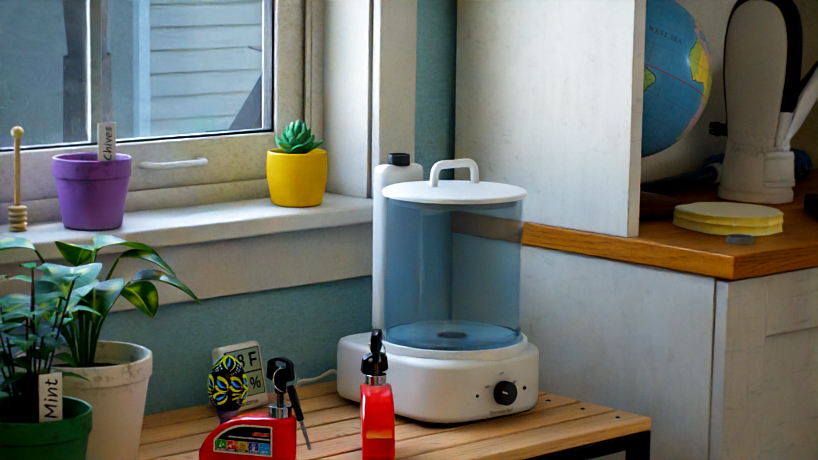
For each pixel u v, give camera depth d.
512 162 2.506
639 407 2.394
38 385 1.839
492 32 2.510
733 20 2.702
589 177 2.416
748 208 2.477
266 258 2.404
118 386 1.982
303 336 2.475
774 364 2.372
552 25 2.436
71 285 1.834
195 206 2.429
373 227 2.359
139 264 2.283
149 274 2.058
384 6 2.476
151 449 2.128
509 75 2.496
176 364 2.352
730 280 2.294
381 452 2.071
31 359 1.857
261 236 2.394
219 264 2.358
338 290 2.504
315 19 2.534
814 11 3.028
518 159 2.498
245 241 2.379
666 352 2.356
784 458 2.408
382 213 2.344
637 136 2.372
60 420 1.807
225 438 2.000
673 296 2.340
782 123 2.673
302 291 2.465
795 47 2.651
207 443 2.006
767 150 2.682
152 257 2.026
